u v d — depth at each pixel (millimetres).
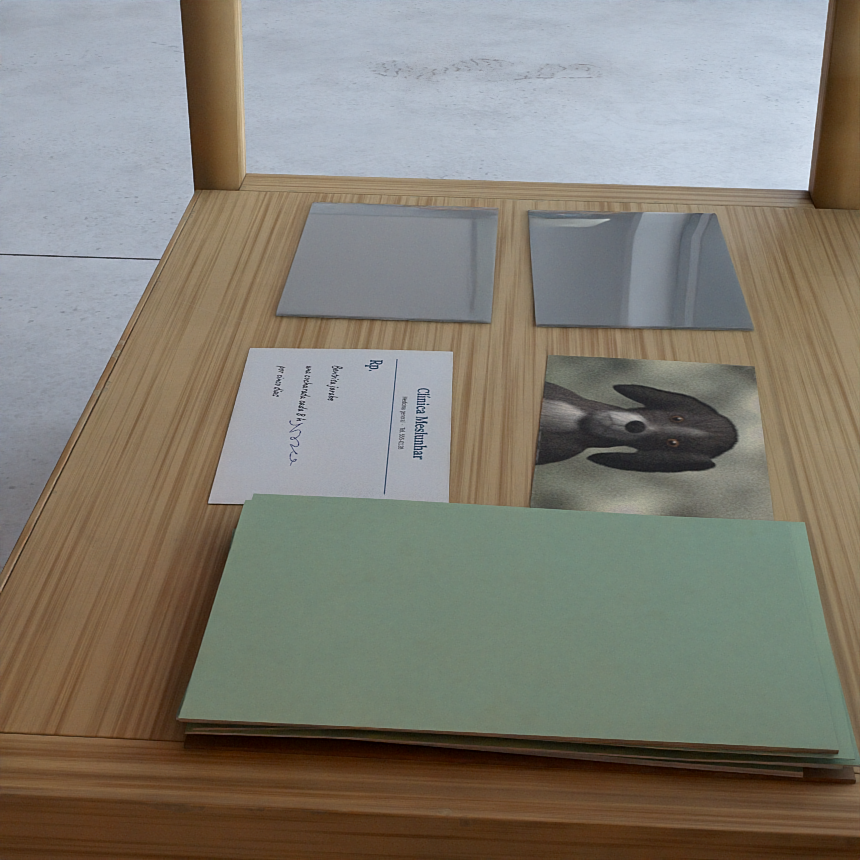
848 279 915
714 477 726
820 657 597
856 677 605
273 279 908
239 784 551
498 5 2019
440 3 2025
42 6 1997
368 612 614
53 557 668
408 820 541
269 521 668
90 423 765
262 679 579
